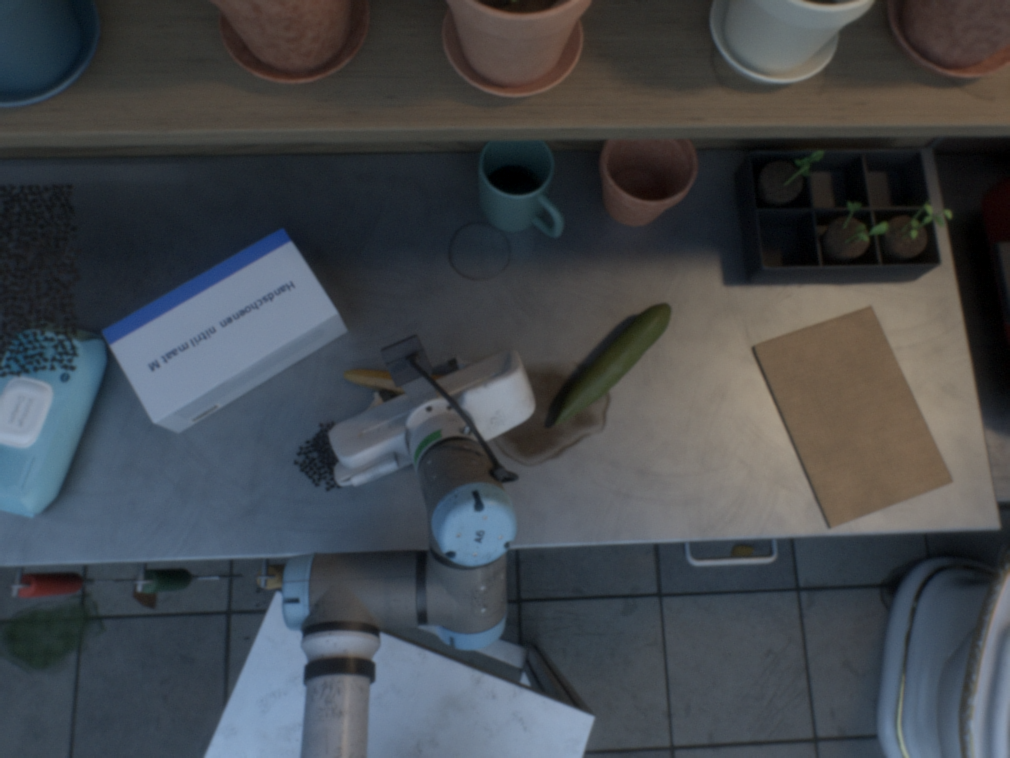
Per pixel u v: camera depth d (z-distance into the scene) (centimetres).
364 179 86.9
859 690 158.6
